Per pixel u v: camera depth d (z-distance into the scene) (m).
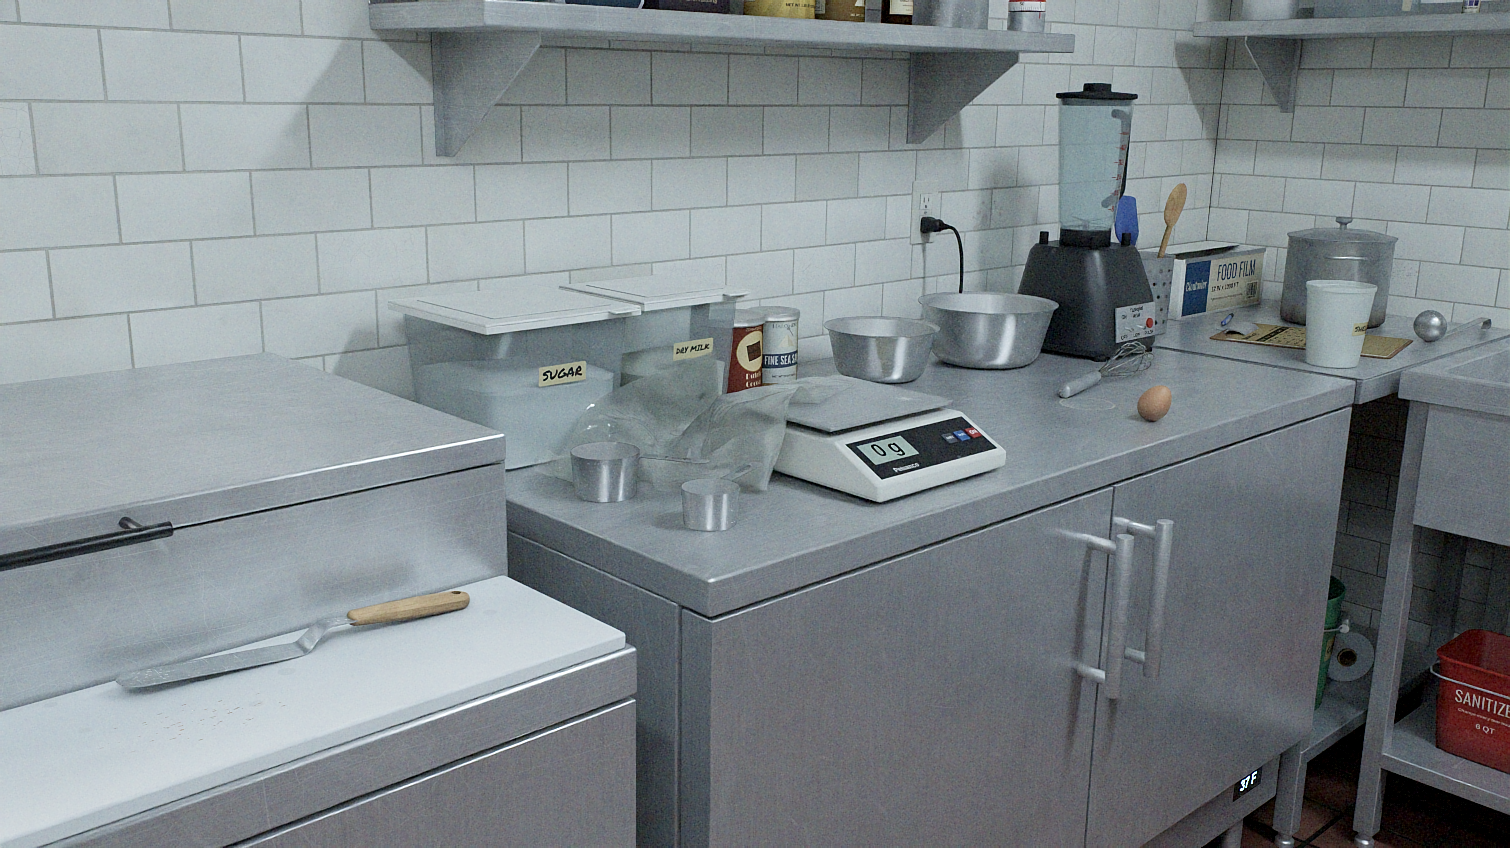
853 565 1.456
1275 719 2.299
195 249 1.604
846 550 1.444
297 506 1.162
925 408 1.697
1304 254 2.754
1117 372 2.300
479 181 1.847
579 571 1.473
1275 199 3.087
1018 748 1.756
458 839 1.096
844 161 2.328
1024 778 1.780
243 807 0.961
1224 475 2.006
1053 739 1.813
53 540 1.029
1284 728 2.331
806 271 2.315
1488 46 2.730
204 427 1.292
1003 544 1.645
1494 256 2.779
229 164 1.613
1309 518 2.240
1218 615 2.080
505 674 1.102
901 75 2.386
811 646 1.434
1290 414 2.118
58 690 1.056
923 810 1.634
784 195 2.246
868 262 2.420
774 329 2.101
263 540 1.147
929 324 2.250
